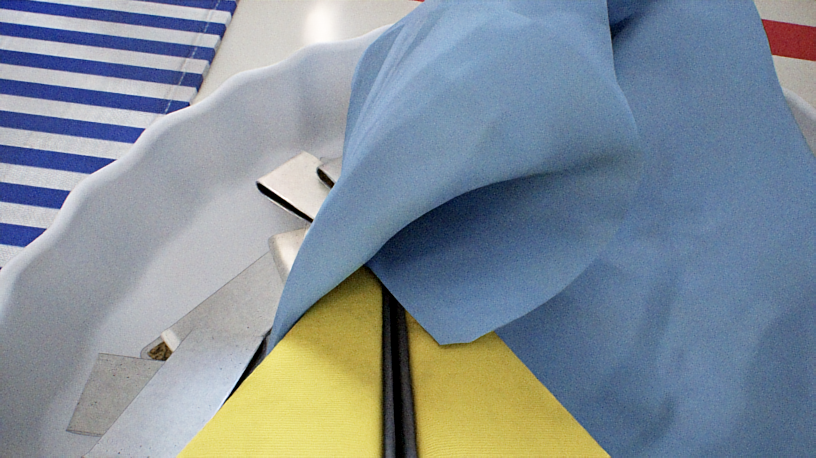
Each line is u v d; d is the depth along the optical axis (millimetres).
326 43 178
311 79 181
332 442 58
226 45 230
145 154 153
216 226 176
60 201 183
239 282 162
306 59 176
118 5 234
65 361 144
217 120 166
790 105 176
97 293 153
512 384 70
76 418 138
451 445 59
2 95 205
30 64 214
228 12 235
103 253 151
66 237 140
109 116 202
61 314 144
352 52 180
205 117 163
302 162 173
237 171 180
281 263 155
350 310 85
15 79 210
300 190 165
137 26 228
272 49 230
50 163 190
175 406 125
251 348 146
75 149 194
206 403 126
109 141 196
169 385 131
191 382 132
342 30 238
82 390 147
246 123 176
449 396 67
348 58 181
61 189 185
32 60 215
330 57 180
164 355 153
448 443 59
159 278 166
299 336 77
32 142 195
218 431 59
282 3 245
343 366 71
